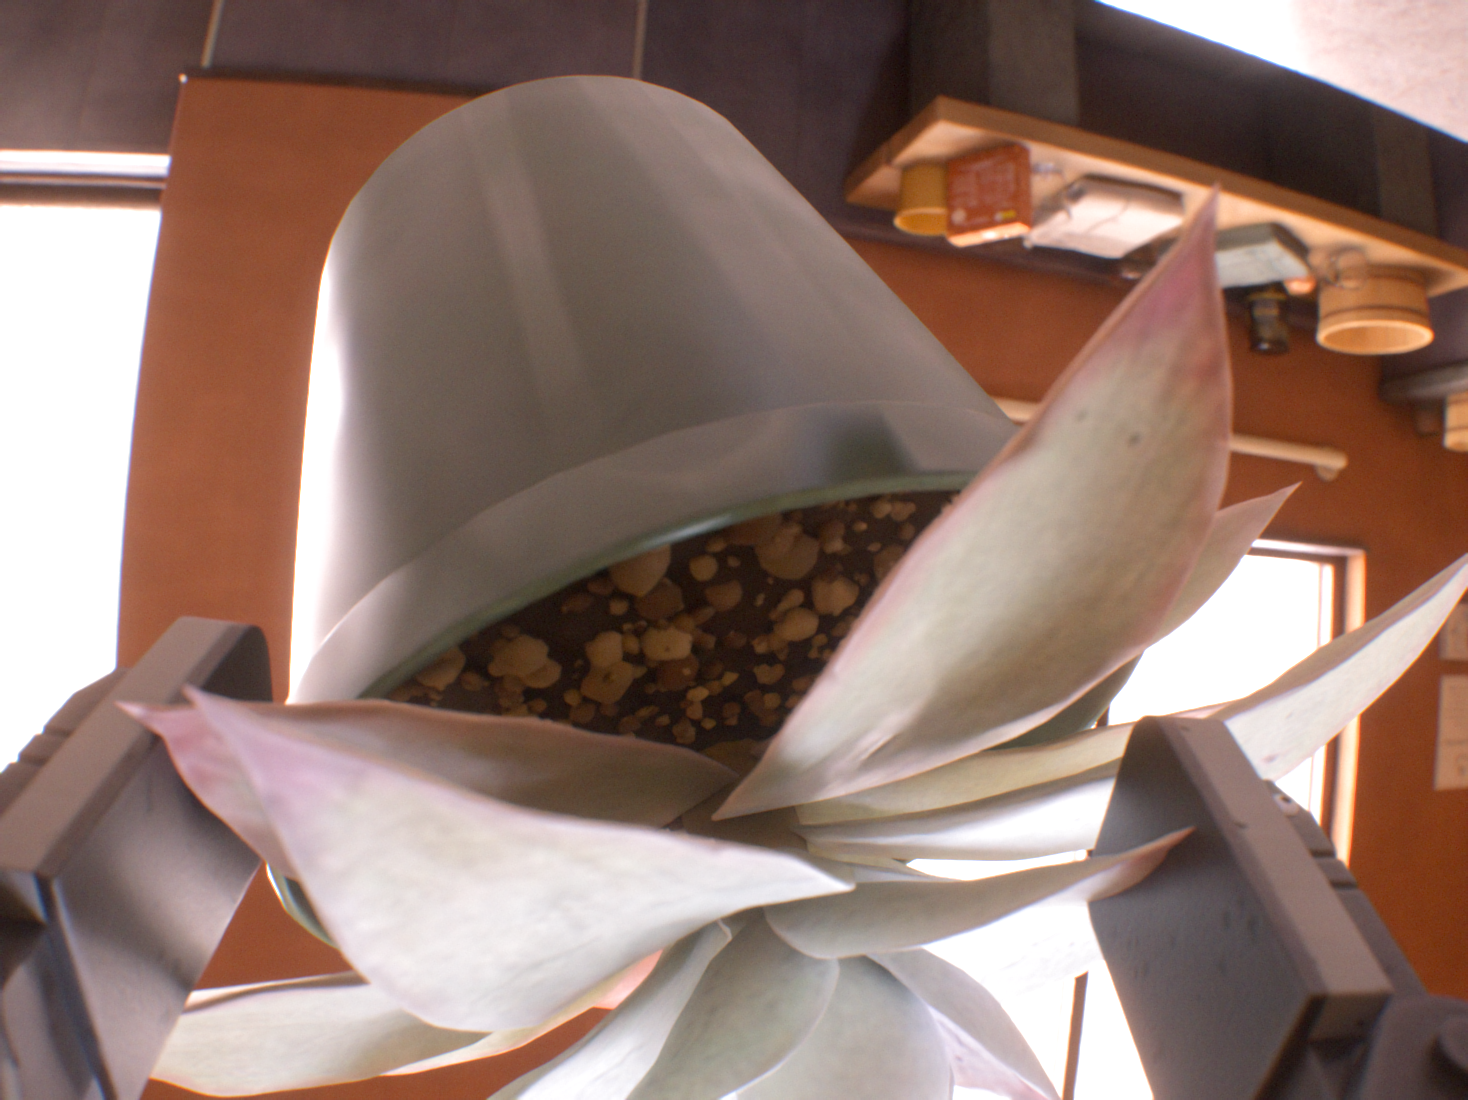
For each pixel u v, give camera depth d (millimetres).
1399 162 1866
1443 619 112
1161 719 92
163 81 1608
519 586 85
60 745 77
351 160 1454
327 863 61
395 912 67
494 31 1533
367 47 1482
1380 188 1852
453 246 122
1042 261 2018
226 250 1405
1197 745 89
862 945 91
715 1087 90
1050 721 154
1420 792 2316
